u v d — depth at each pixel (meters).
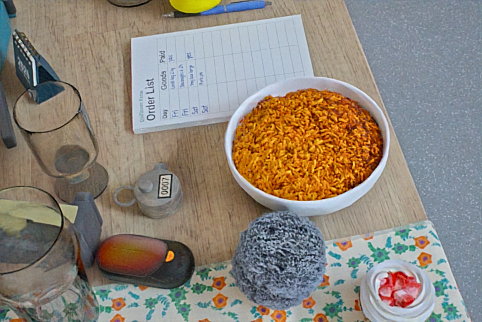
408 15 2.232
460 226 1.792
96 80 0.929
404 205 0.779
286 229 0.696
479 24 2.183
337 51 0.919
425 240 0.749
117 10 1.002
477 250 1.750
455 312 0.701
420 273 0.678
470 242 1.765
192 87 0.894
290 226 0.701
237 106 0.870
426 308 0.667
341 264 0.744
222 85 0.891
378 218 0.773
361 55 0.911
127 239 0.758
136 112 0.879
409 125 1.987
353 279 0.733
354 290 0.726
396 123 1.995
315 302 0.721
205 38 0.941
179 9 0.958
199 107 0.874
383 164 0.751
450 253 1.752
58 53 0.964
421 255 0.740
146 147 0.858
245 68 0.904
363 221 0.773
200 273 0.753
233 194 0.808
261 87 0.884
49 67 0.923
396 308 0.662
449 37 2.163
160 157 0.847
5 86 0.937
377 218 0.773
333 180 0.740
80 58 0.954
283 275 0.670
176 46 0.938
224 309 0.727
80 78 0.933
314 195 0.737
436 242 0.748
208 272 0.753
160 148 0.855
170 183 0.791
